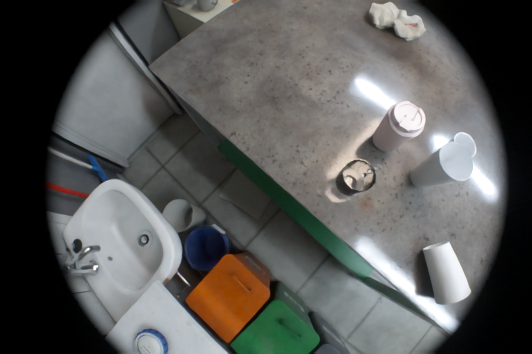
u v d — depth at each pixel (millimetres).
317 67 617
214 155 1530
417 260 469
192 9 862
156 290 384
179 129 1598
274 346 788
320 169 535
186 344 357
